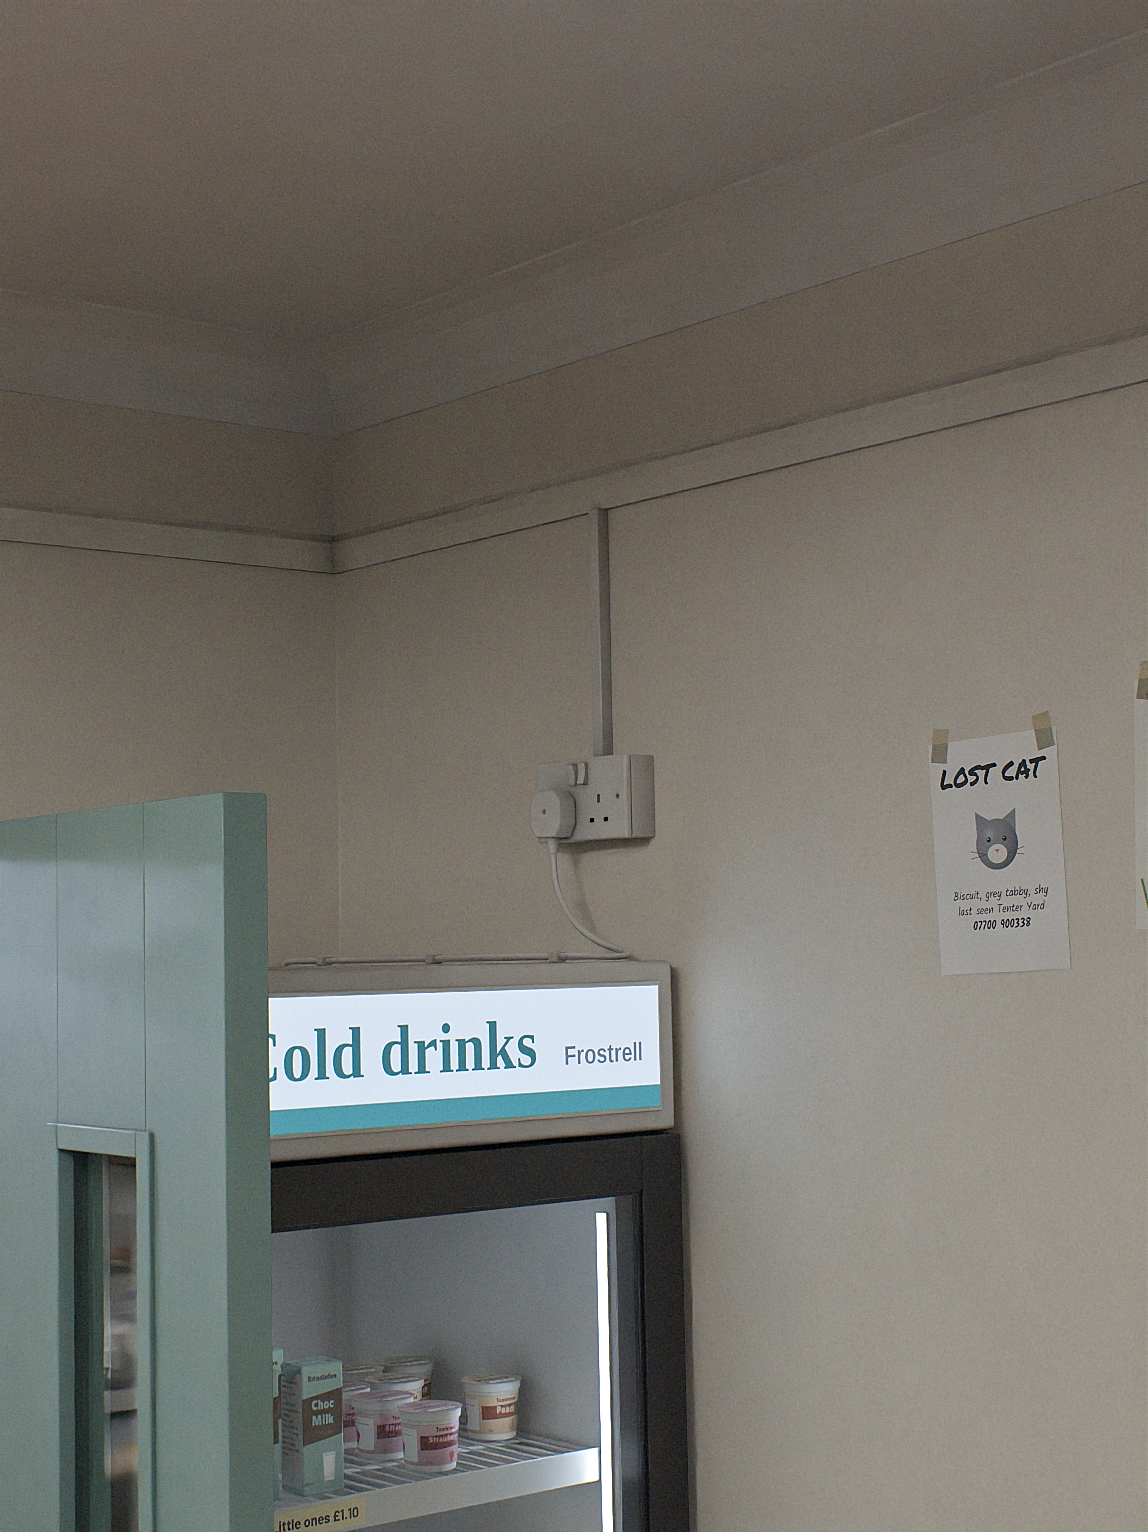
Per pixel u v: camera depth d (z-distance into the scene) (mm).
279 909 2877
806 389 2341
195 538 2817
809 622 2327
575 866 2589
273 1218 2110
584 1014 2354
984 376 2143
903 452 2239
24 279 2573
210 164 2213
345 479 2954
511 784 2680
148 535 2779
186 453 2839
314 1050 2151
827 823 2300
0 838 2169
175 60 1955
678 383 2485
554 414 2642
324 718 2937
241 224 2396
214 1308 1836
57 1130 2051
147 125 2106
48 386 2723
